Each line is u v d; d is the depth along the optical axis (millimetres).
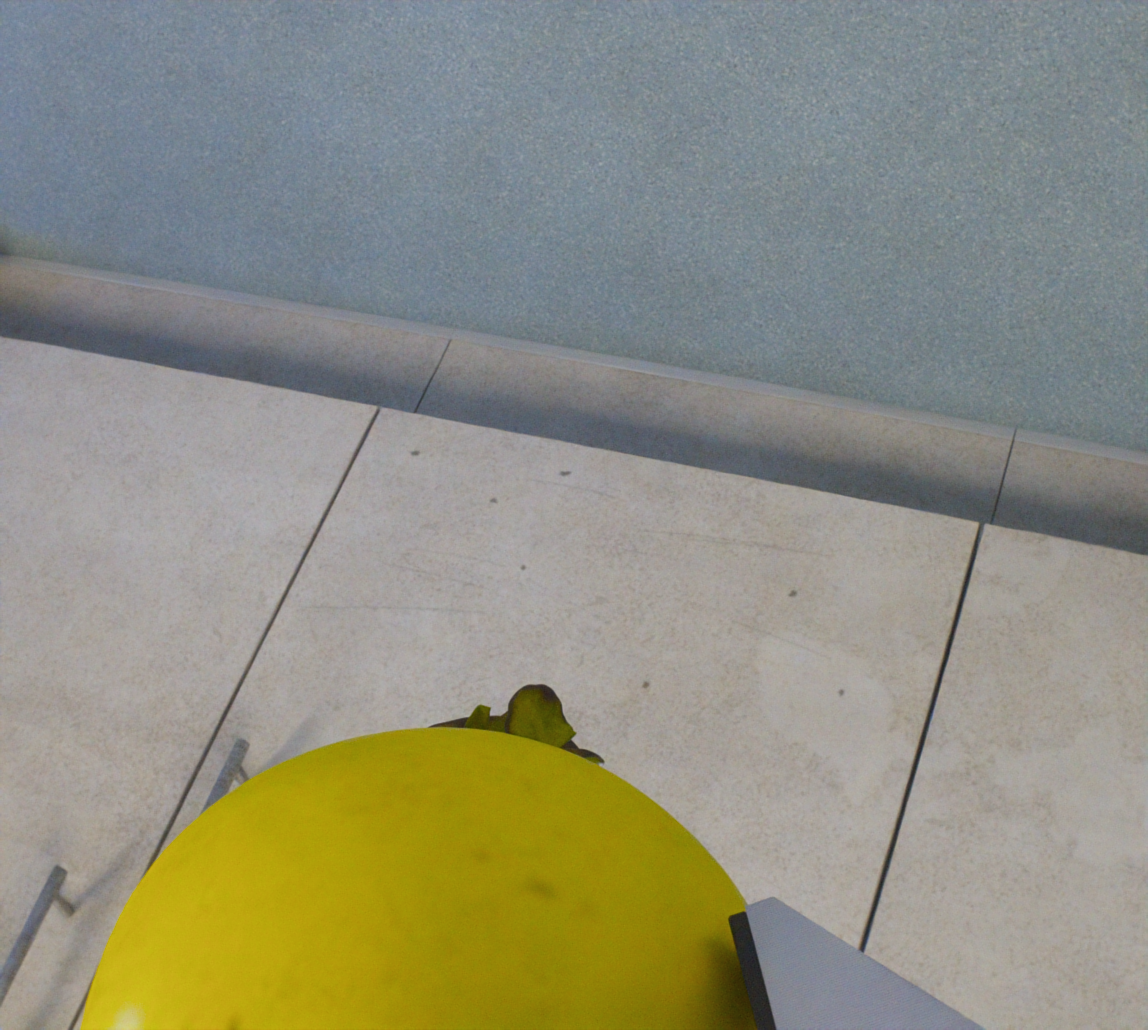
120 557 1610
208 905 176
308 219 1734
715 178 1505
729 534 1527
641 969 172
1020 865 1316
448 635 1510
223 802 193
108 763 1485
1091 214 1389
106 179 1791
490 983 165
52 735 1509
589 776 191
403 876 171
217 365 1818
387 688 1489
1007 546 1479
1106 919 1281
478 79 1505
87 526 1636
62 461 1687
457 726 223
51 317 1896
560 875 174
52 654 1558
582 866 176
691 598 1496
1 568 1623
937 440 1633
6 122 1769
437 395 1751
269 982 167
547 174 1571
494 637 1502
